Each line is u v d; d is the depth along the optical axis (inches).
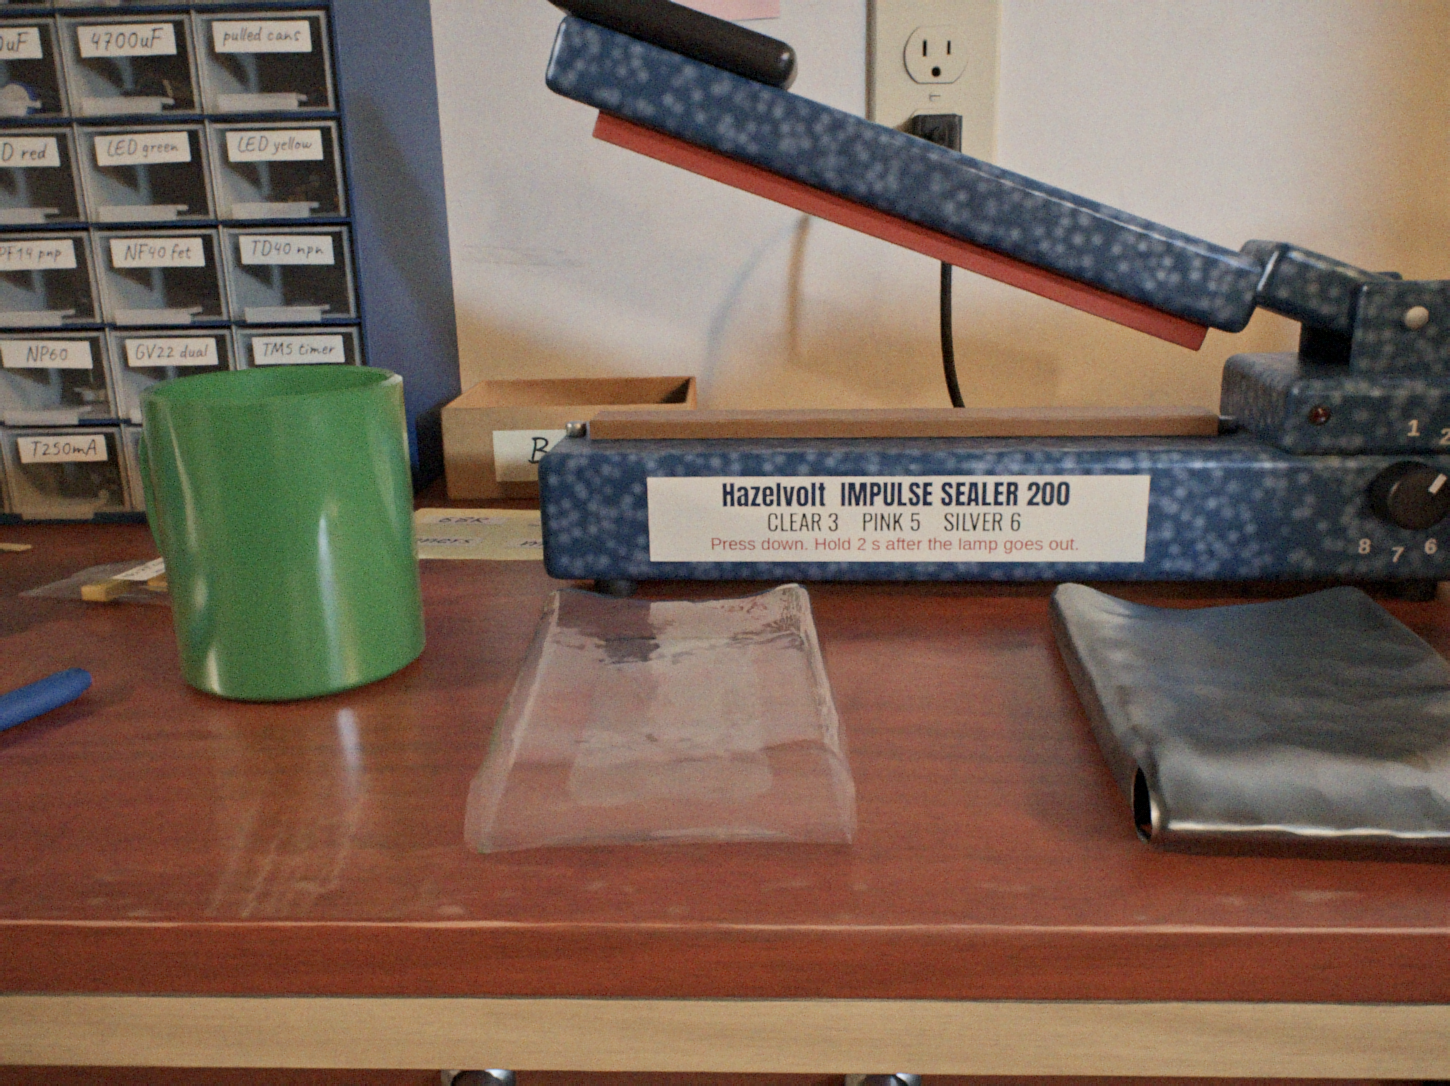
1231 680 12.57
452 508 22.90
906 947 9.51
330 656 13.89
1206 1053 9.71
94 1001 10.00
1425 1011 9.53
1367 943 9.34
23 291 22.69
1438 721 11.41
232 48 20.04
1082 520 16.41
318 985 9.83
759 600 17.23
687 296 27.59
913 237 16.72
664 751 12.55
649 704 13.74
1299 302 16.14
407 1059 10.03
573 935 9.60
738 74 16.11
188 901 10.00
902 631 15.87
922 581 17.93
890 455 16.47
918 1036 9.78
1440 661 12.68
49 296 23.51
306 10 20.45
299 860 10.60
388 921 9.69
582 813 11.31
